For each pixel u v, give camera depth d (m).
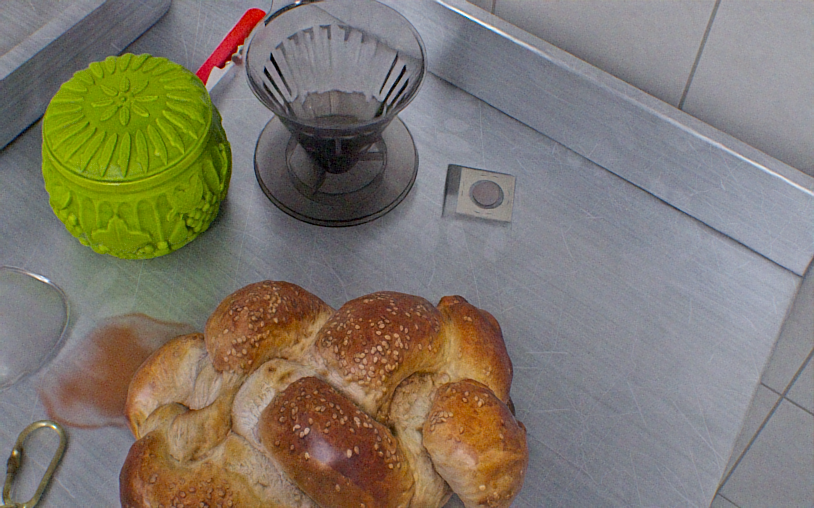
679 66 0.549
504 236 0.559
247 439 0.414
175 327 0.504
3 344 0.471
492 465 0.402
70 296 0.513
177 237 0.512
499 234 0.560
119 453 0.456
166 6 0.661
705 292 0.541
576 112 0.585
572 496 0.456
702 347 0.516
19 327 0.476
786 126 0.528
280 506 0.399
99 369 0.485
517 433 0.421
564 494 0.456
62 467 0.450
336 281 0.530
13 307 0.479
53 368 0.484
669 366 0.507
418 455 0.415
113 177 0.479
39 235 0.539
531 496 0.455
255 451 0.408
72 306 0.509
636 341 0.516
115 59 0.527
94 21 0.595
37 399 0.472
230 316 0.429
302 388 0.401
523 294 0.532
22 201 0.554
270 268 0.533
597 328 0.520
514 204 0.576
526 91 0.601
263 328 0.429
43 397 0.473
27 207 0.551
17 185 0.562
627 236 0.565
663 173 0.570
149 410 0.440
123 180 0.480
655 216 0.576
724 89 0.539
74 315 0.505
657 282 0.544
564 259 0.550
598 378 0.500
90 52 0.606
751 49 0.513
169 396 0.439
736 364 0.511
